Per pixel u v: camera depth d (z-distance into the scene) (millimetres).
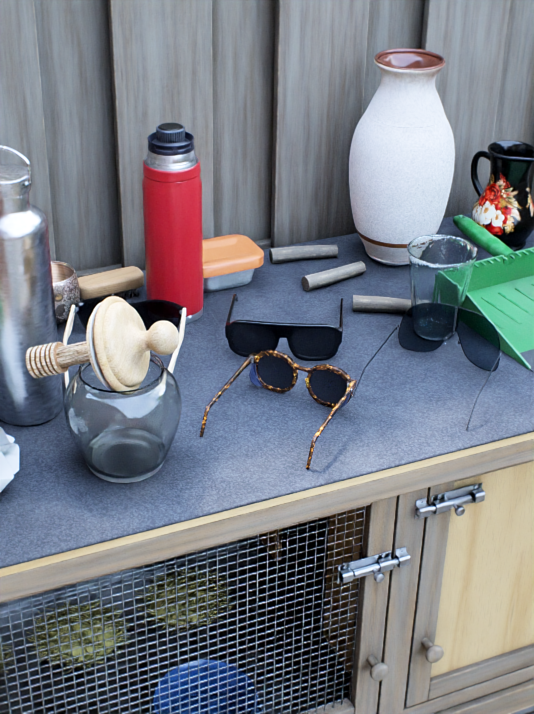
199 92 1611
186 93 1604
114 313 1185
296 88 1669
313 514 1284
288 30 1620
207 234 1727
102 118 1607
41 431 1339
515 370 1472
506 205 1728
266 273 1690
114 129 1602
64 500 1231
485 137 1847
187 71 1589
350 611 1653
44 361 1227
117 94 1565
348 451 1315
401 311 1585
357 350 1507
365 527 1416
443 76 1760
